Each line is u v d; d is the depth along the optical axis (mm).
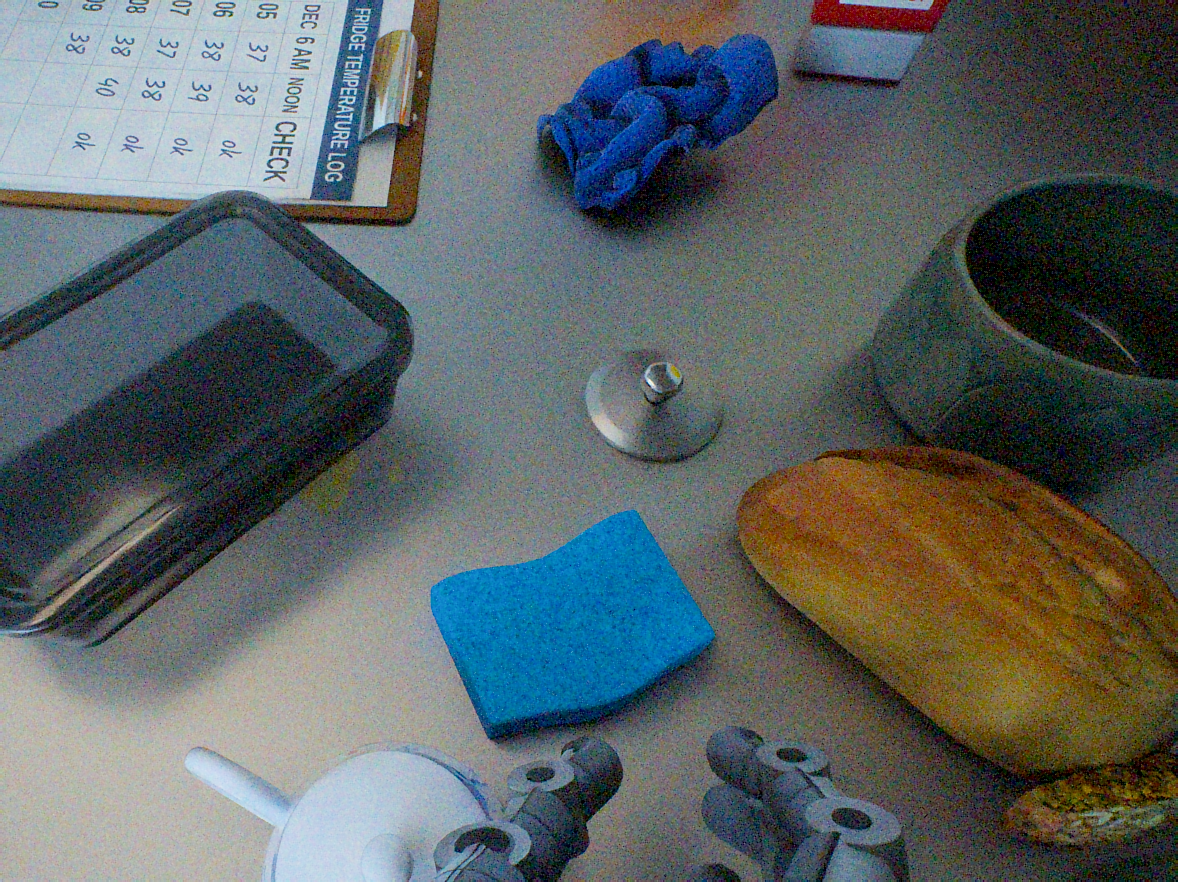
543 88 549
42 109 548
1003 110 513
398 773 246
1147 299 396
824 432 407
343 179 506
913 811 322
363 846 230
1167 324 392
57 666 363
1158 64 466
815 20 513
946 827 319
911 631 292
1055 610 279
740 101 470
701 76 495
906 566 293
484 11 594
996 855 314
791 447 403
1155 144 466
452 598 342
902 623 294
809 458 400
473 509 393
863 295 449
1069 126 503
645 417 406
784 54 552
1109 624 280
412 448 412
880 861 169
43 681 360
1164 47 463
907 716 339
